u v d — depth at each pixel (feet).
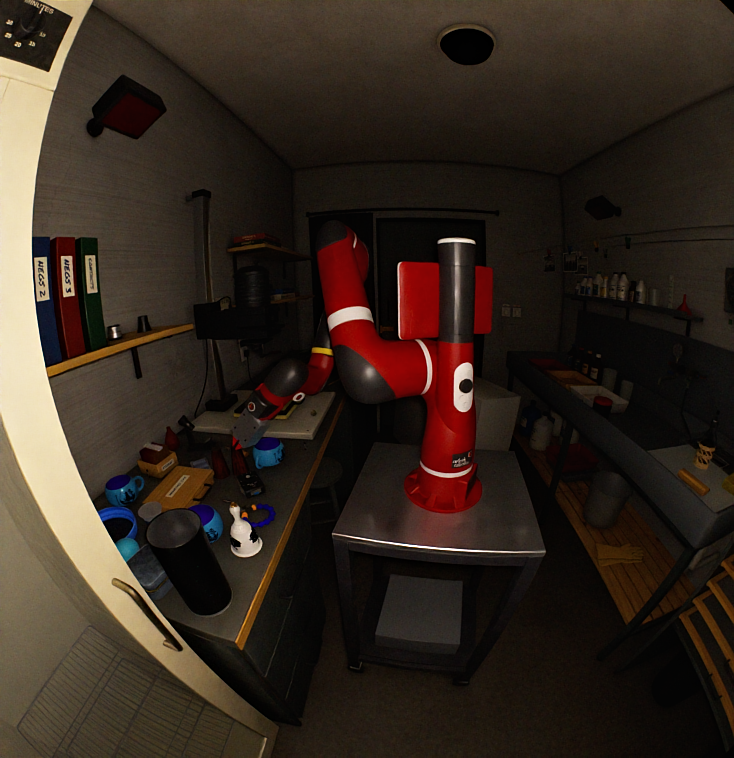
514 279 8.134
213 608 1.377
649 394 4.376
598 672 2.095
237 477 2.738
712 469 1.927
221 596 1.428
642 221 4.035
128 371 2.906
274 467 3.071
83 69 1.138
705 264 2.643
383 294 8.992
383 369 2.077
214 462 2.792
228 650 1.309
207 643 1.328
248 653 1.415
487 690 2.440
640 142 3.251
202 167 3.802
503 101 3.839
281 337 7.961
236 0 1.488
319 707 2.421
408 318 2.021
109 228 2.361
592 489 4.182
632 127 3.136
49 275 1.297
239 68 2.917
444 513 2.196
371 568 4.886
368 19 2.130
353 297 2.217
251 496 2.569
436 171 7.460
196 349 4.289
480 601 3.948
